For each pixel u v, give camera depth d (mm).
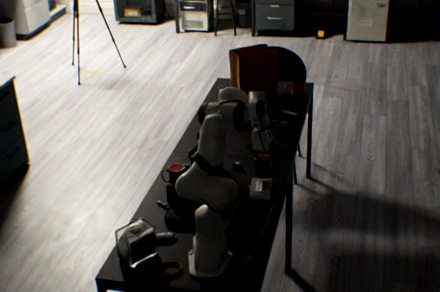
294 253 3970
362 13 7160
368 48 7152
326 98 5999
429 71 6507
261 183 3227
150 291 2641
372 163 4913
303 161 4972
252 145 3224
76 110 5928
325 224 4230
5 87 4627
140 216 3055
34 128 5622
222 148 2605
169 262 2734
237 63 3949
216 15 7587
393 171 4800
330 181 4701
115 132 5507
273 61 3988
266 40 7491
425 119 5550
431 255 3913
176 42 7523
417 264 3842
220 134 2599
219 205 2584
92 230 4249
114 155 5147
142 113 5828
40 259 3993
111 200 4563
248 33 7735
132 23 8224
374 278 3743
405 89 6127
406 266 3829
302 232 4160
